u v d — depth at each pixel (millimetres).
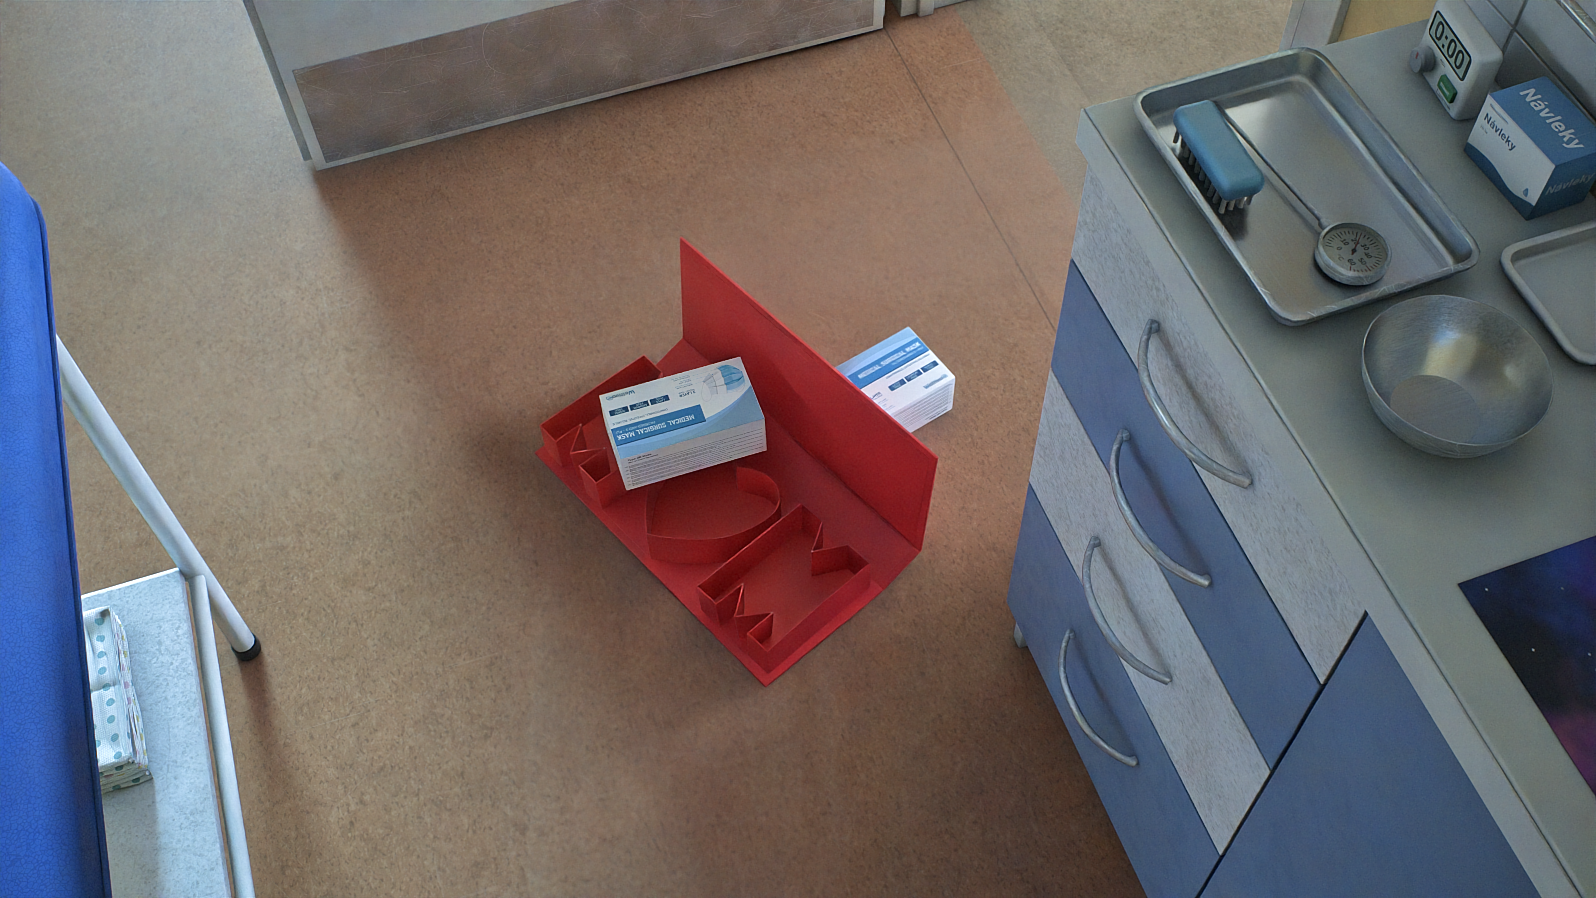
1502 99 1077
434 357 2124
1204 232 1084
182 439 2054
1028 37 2462
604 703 1834
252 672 1862
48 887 899
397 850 1737
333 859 1732
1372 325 974
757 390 2016
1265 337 1032
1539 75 1122
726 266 2206
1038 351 2113
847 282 2186
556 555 1947
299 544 1961
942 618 1889
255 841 1744
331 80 2190
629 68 2357
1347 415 996
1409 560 936
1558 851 834
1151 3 2503
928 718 1817
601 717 1824
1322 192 1102
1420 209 1084
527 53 2270
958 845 1731
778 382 1959
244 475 2021
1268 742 1190
